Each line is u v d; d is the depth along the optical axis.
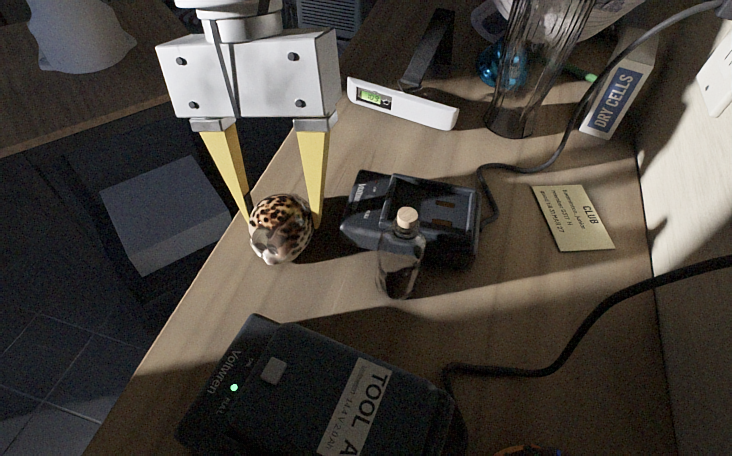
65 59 0.816
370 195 0.426
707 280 0.341
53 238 1.439
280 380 0.253
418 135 0.535
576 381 0.350
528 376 0.343
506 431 0.324
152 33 0.940
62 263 1.379
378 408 0.245
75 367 1.174
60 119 0.746
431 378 0.347
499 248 0.431
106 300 1.304
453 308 0.387
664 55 0.527
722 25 0.417
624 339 0.374
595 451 0.317
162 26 0.960
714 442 0.292
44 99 0.779
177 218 1.195
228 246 0.419
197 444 0.282
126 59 0.871
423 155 0.512
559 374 0.353
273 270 0.405
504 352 0.363
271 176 0.481
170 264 1.218
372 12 0.737
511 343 0.368
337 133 0.531
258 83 0.320
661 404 0.341
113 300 1.305
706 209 0.365
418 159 0.508
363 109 0.564
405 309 0.385
